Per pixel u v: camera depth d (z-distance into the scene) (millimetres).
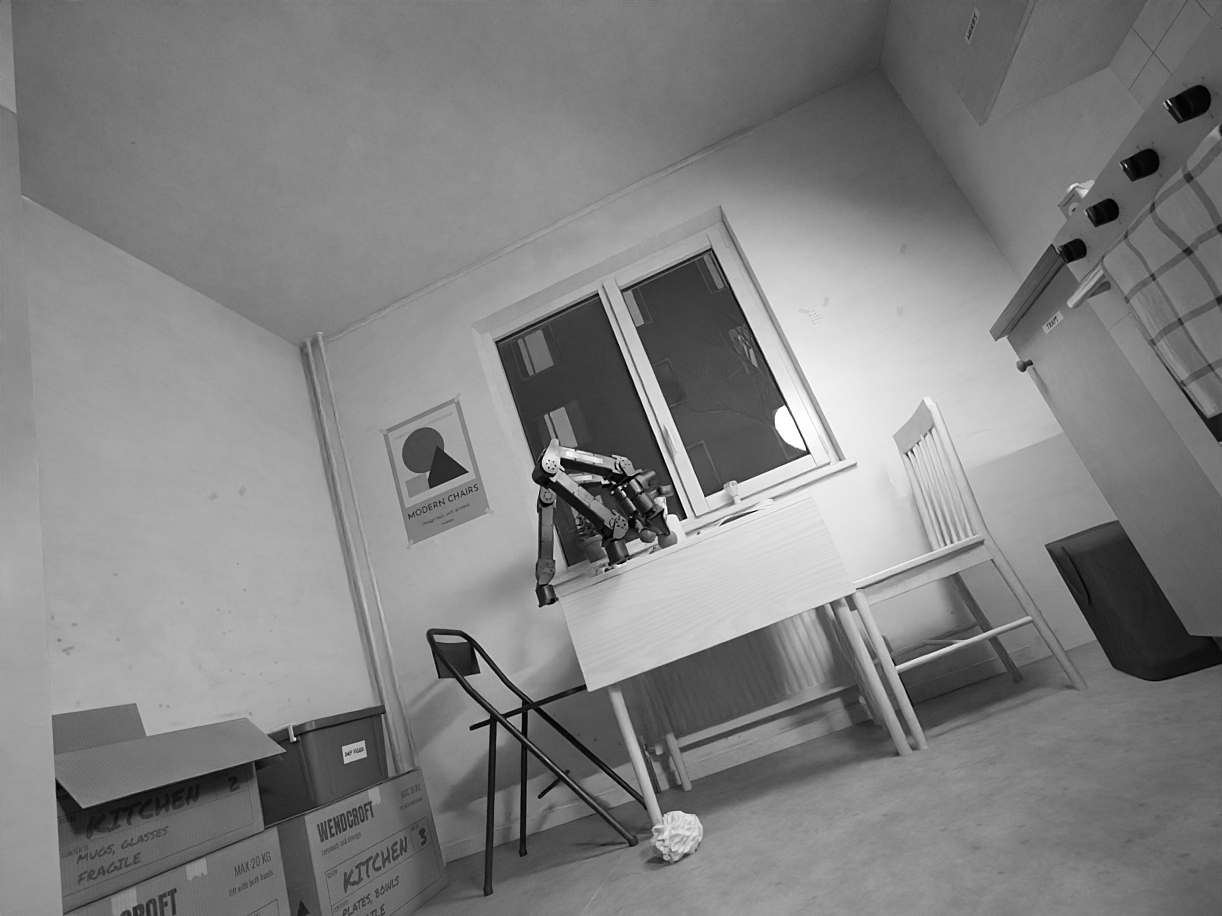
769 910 1042
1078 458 2269
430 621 2750
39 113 1856
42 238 2061
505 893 1735
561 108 2461
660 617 1803
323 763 1841
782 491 2476
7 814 933
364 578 2879
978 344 2446
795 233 2740
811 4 2413
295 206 2450
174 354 2401
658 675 2396
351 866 1746
